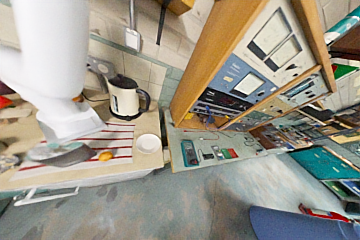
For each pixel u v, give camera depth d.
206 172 1.335
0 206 0.557
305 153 2.717
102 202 0.750
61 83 0.168
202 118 0.734
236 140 0.825
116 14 0.325
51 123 0.266
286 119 1.719
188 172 1.227
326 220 0.748
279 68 0.353
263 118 0.745
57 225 0.604
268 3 0.199
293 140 1.485
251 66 0.326
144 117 0.540
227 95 0.438
